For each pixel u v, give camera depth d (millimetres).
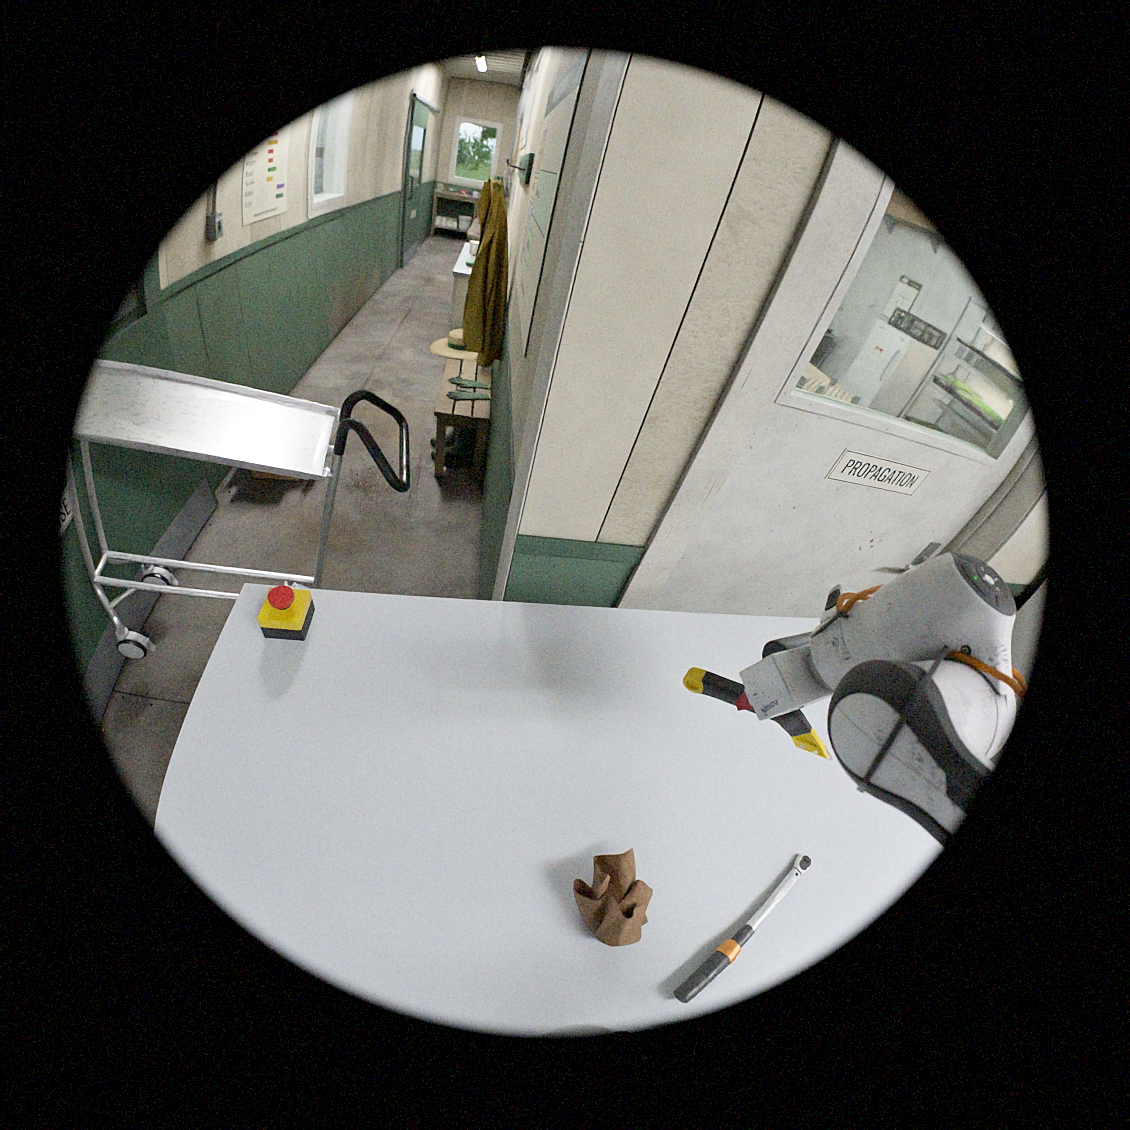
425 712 657
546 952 465
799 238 484
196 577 1694
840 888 570
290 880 456
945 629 303
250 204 1843
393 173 4526
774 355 592
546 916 495
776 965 478
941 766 226
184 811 469
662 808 626
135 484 1369
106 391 879
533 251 1002
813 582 1204
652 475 744
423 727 639
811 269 508
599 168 433
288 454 1037
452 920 471
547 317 672
